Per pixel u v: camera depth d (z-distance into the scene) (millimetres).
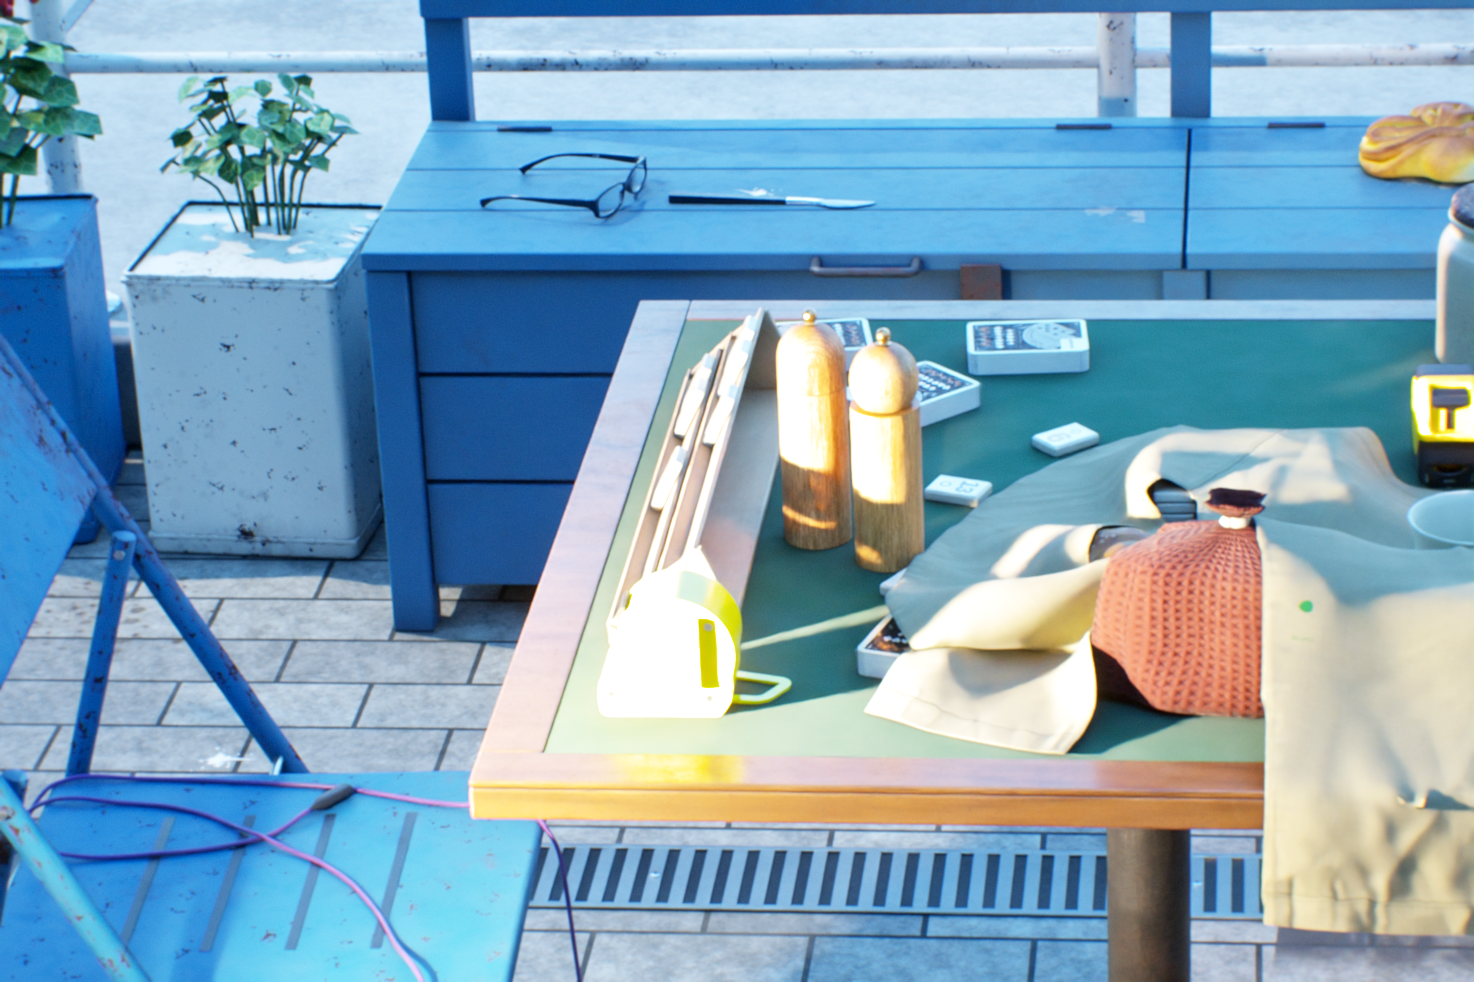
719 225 4351
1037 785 2562
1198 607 2615
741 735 2641
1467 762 2541
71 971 2984
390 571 4477
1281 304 3257
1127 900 3009
